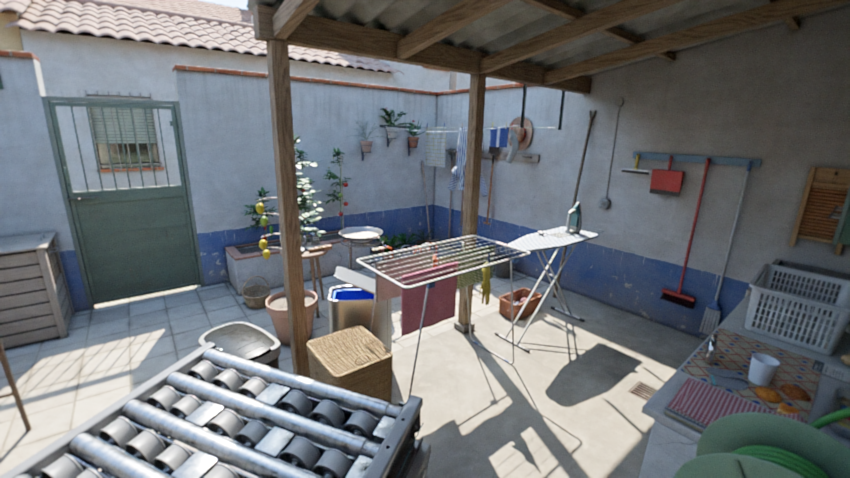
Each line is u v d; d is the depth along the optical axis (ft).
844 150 7.705
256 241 14.113
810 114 8.049
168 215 12.150
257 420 3.808
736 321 5.681
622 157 11.536
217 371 4.704
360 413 3.933
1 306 8.763
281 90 6.181
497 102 15.064
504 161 15.251
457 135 17.171
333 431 3.679
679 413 3.543
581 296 13.270
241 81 12.557
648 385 8.458
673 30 8.235
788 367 4.419
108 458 3.318
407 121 17.128
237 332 6.627
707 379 4.196
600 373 8.885
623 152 11.488
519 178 14.789
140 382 8.098
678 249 10.670
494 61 8.448
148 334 10.050
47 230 10.279
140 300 12.057
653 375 8.821
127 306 11.610
